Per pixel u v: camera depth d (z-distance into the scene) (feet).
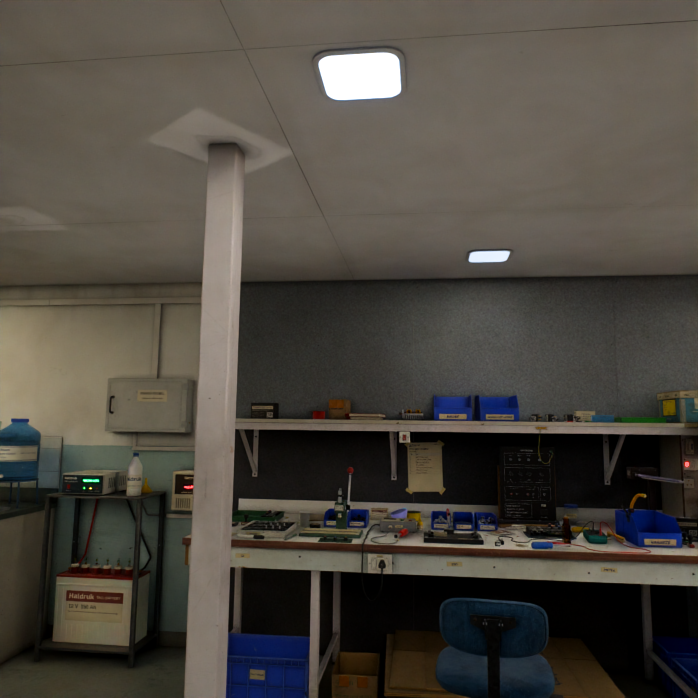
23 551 11.898
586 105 5.711
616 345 11.973
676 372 11.769
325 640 11.916
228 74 5.275
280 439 12.546
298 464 12.433
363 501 12.177
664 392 11.245
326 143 6.557
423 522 11.329
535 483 11.064
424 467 12.114
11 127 6.273
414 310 12.556
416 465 12.138
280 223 9.208
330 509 11.284
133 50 4.946
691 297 11.918
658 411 11.716
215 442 6.148
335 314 12.750
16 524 11.698
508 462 11.170
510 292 12.363
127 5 4.409
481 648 6.919
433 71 5.193
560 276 12.255
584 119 5.972
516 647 6.853
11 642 11.533
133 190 7.957
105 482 11.776
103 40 4.819
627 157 6.802
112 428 12.633
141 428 12.556
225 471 6.133
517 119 5.990
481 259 10.971
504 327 12.286
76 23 4.615
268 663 9.615
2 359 13.549
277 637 10.602
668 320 11.914
